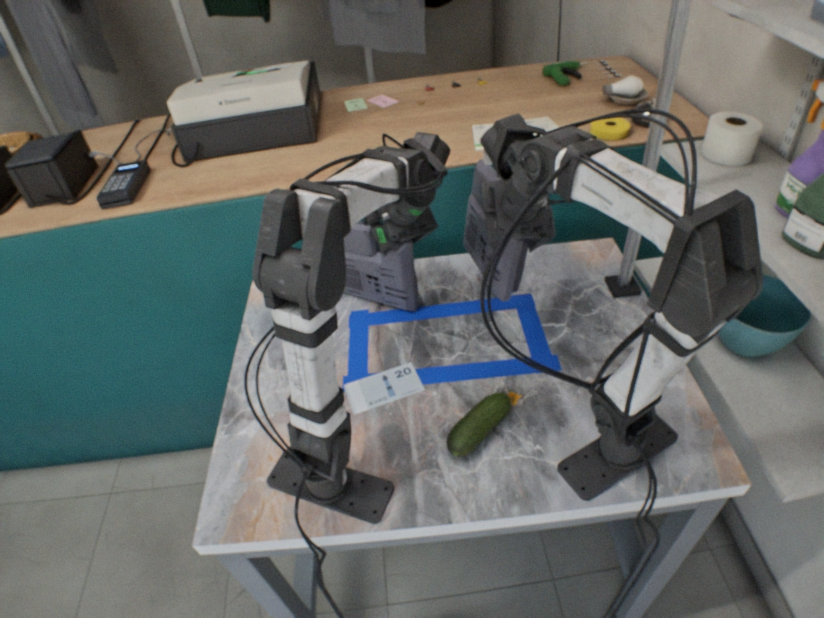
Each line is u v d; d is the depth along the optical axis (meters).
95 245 1.201
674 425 0.843
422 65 3.409
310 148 1.316
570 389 0.917
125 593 1.431
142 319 1.368
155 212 1.170
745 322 1.108
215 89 1.254
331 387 0.700
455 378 0.959
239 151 1.326
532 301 1.089
